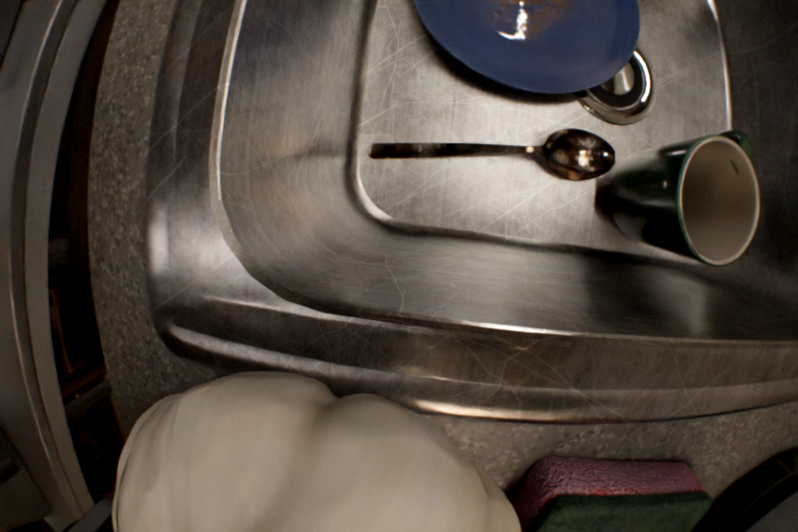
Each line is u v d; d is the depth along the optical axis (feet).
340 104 0.722
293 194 0.570
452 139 0.809
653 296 0.518
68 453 0.807
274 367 0.404
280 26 0.430
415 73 0.787
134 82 0.372
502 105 0.778
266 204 0.484
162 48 0.358
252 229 0.436
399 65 0.788
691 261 0.777
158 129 0.367
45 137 0.538
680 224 0.487
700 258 0.489
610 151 0.730
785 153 0.478
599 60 0.684
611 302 0.474
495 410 0.380
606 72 0.672
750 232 0.464
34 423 0.652
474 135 0.800
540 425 0.392
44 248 0.645
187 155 0.373
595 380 0.365
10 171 0.468
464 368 0.380
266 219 0.474
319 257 0.520
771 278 0.528
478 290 0.483
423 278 0.514
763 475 0.333
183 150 0.373
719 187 0.564
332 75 0.650
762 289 0.538
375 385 0.391
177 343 0.420
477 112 0.789
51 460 0.700
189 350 0.419
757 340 0.334
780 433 0.346
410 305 0.410
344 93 0.731
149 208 0.388
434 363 0.383
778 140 0.497
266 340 0.404
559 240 0.821
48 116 0.522
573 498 0.309
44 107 0.497
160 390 0.461
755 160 0.597
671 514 0.287
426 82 0.789
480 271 0.578
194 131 0.367
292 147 0.555
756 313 0.452
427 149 0.803
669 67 0.685
